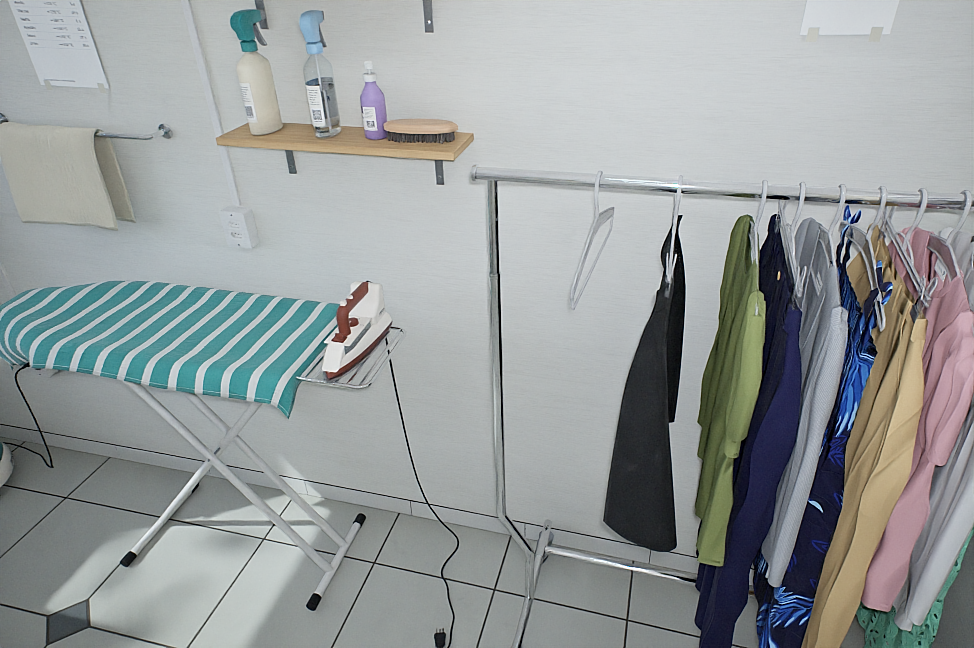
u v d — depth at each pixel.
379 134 1.492
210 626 1.970
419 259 1.750
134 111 1.752
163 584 2.099
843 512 1.218
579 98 1.427
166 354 1.634
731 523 1.309
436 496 2.219
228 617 1.993
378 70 1.516
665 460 1.249
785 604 1.339
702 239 1.515
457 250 1.704
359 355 1.601
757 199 1.437
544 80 1.428
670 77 1.358
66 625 1.994
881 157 1.333
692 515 1.955
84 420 2.527
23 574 2.154
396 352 1.939
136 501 2.399
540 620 1.949
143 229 1.955
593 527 2.093
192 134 1.740
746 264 1.258
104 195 1.807
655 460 1.247
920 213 1.367
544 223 1.600
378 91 1.457
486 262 1.699
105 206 1.827
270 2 1.503
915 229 1.241
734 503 1.278
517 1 1.362
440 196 1.638
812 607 1.312
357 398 2.081
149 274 2.043
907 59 1.239
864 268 1.308
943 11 1.190
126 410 2.428
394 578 2.085
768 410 1.075
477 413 1.977
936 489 1.170
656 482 1.270
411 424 2.076
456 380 1.933
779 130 1.356
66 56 1.715
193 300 1.869
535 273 1.677
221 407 2.279
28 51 1.738
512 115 1.485
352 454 2.224
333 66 1.540
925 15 1.199
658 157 1.447
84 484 2.481
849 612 1.222
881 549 1.165
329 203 1.736
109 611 2.027
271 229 1.830
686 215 1.496
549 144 1.497
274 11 1.511
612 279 1.628
